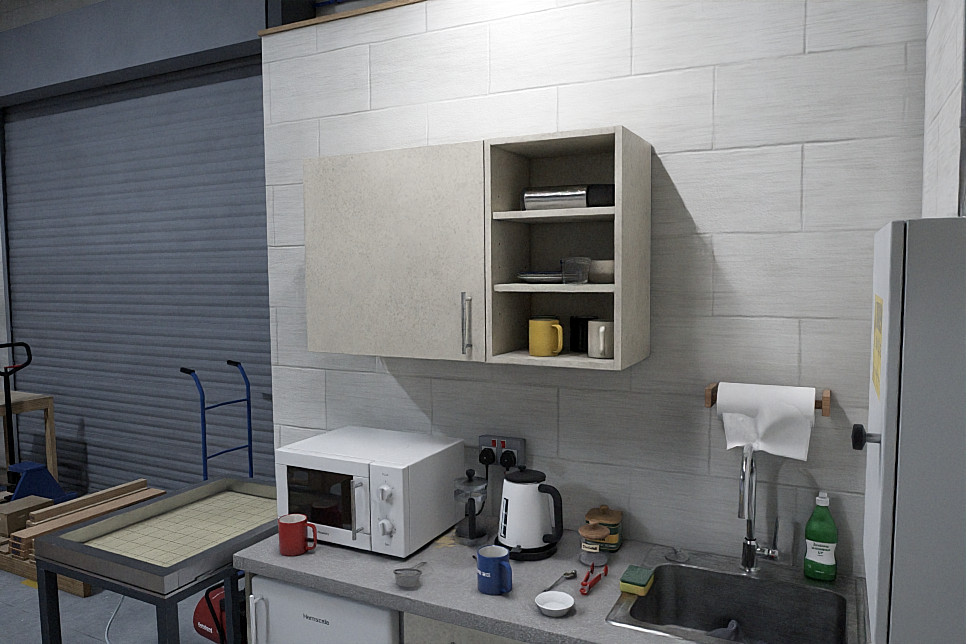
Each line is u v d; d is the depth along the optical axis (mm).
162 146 4822
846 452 1798
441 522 2102
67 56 4797
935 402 774
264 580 1974
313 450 2092
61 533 2131
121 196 5046
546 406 2170
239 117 4485
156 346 4960
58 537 2098
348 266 2100
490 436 2233
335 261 2121
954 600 779
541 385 2173
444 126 2259
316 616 1888
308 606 1898
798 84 1786
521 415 2211
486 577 1732
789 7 1781
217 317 4675
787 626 1772
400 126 2334
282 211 2592
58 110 5326
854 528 1802
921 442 783
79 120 5221
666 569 1903
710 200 1906
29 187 5546
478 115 2202
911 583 797
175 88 4733
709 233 1913
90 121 5159
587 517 2006
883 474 804
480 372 2266
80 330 5338
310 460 2053
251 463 4305
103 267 5168
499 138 1847
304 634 1913
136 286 5017
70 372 5430
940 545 781
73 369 5419
